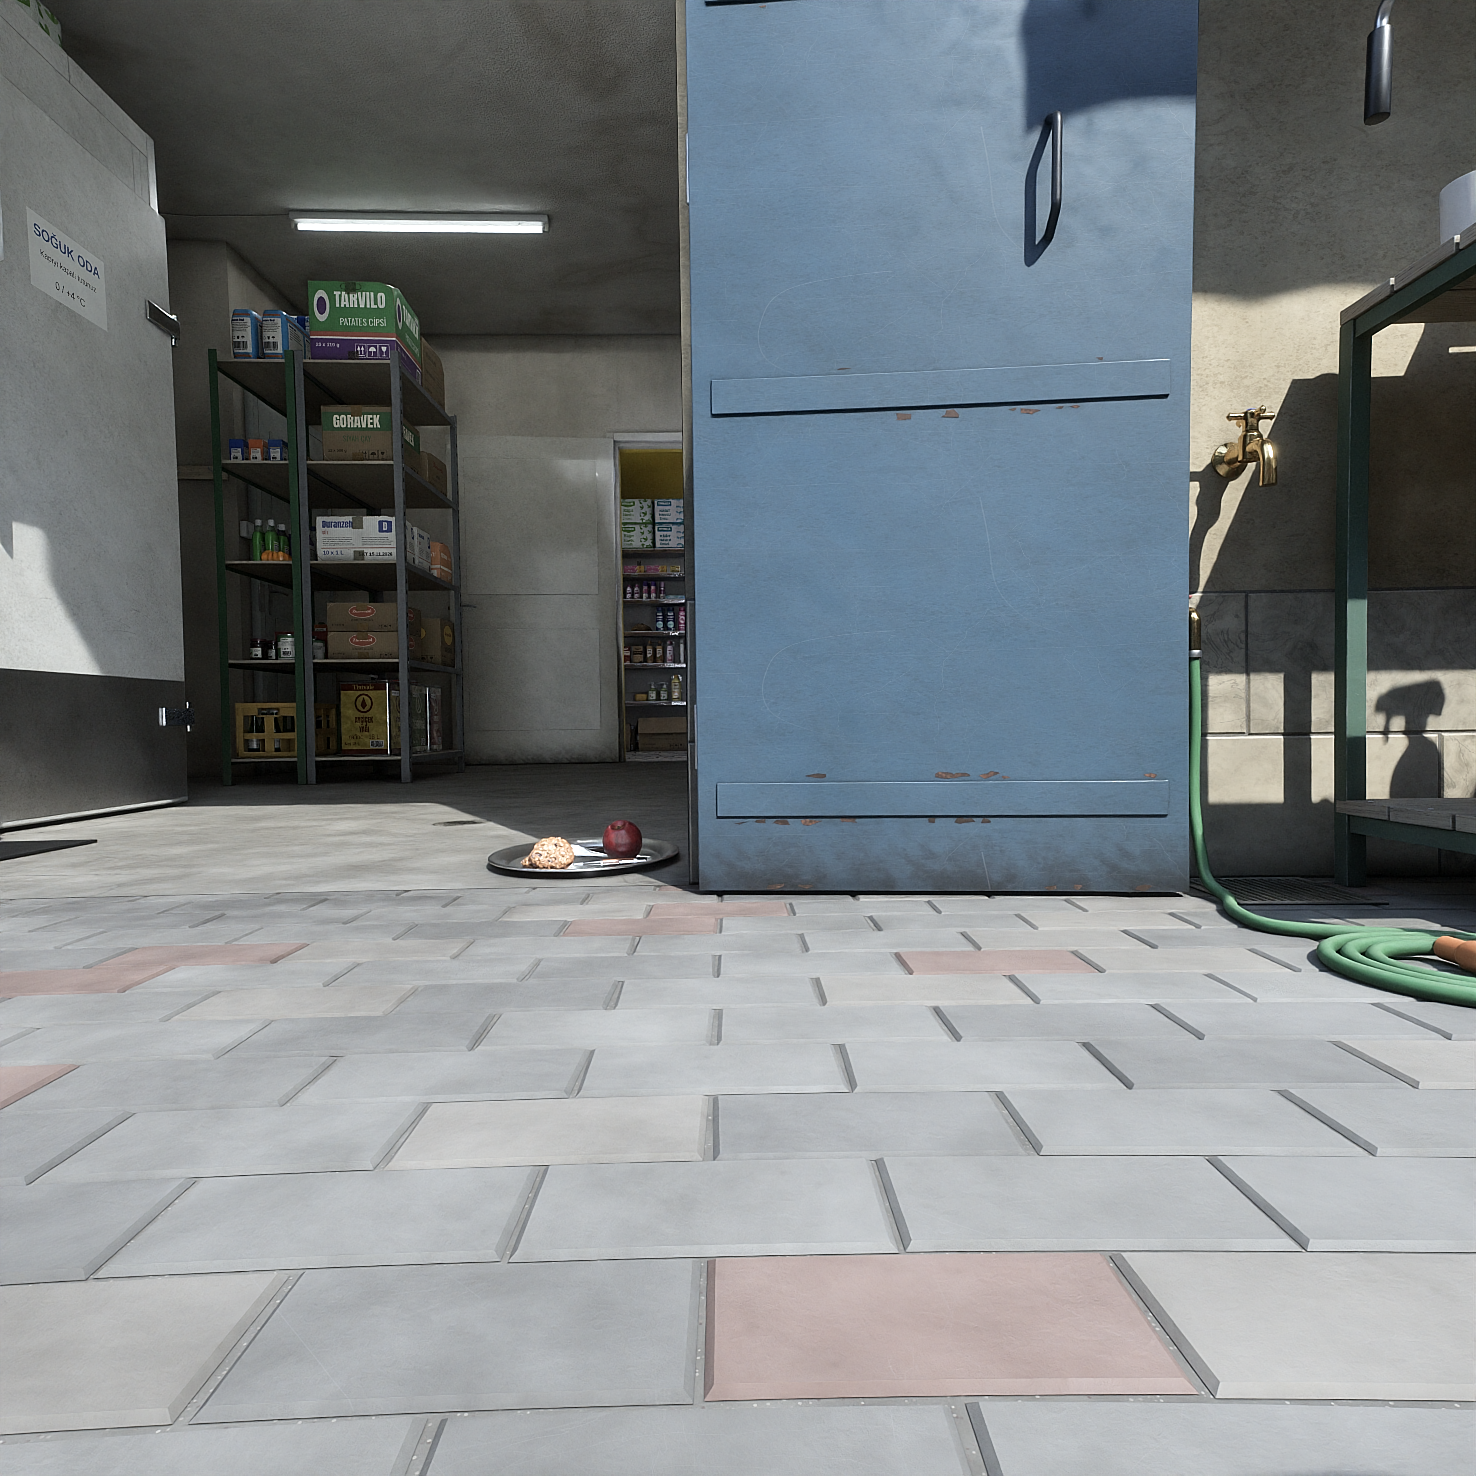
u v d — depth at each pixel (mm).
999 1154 580
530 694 5998
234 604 4987
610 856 1754
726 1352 402
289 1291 454
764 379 1399
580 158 4227
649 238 4908
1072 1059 734
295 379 4218
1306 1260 469
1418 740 1534
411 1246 486
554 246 4983
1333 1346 407
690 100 1402
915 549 1393
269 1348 412
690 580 1514
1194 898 1369
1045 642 1382
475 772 5121
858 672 1403
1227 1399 381
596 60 3623
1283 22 1509
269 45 3560
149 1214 529
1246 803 1532
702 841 1425
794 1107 647
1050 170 1367
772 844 1418
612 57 3608
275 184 4435
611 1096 678
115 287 2943
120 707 2907
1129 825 1380
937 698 1395
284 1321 430
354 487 4657
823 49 1386
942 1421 363
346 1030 826
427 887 1536
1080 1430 359
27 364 2572
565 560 6003
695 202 1404
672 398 6118
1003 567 1384
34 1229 516
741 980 960
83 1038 825
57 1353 416
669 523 8688
